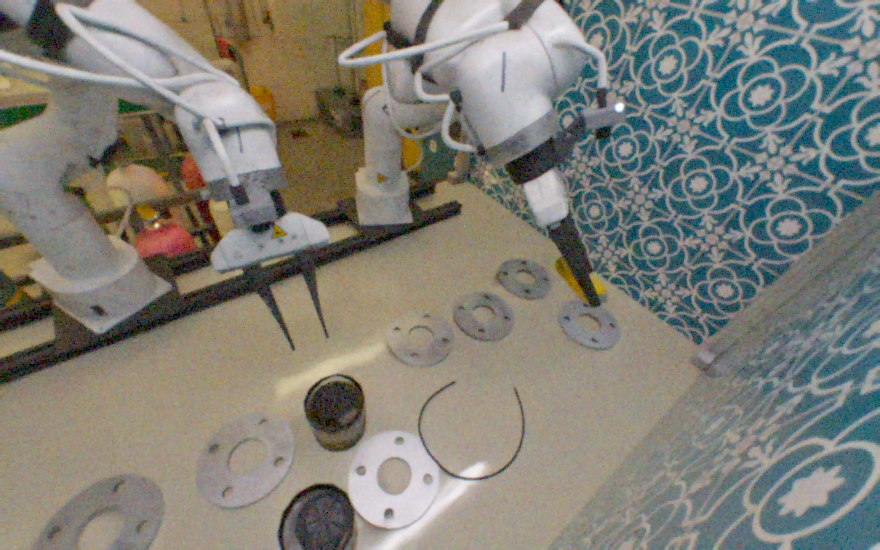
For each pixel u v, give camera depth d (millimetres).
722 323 685
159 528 442
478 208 1012
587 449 566
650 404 633
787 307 509
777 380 271
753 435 220
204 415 543
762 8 488
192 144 336
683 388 663
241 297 707
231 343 633
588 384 649
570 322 735
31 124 464
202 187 1431
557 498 513
